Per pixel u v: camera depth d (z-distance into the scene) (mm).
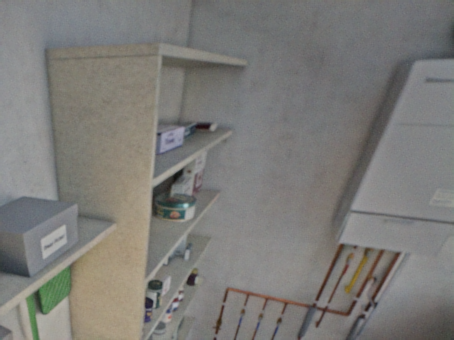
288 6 1467
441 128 1257
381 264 1833
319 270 1995
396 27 1361
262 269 2148
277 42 1545
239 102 1731
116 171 930
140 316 1180
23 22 764
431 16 1306
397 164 1368
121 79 799
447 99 1212
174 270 1822
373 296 1864
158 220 1593
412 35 1353
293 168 1779
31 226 697
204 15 1610
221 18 1588
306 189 1803
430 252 1474
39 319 1162
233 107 1754
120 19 1106
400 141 1327
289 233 1960
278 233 1987
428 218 1416
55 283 1106
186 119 1884
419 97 1240
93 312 1278
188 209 1551
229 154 1881
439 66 1179
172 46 790
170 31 1475
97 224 991
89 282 1203
